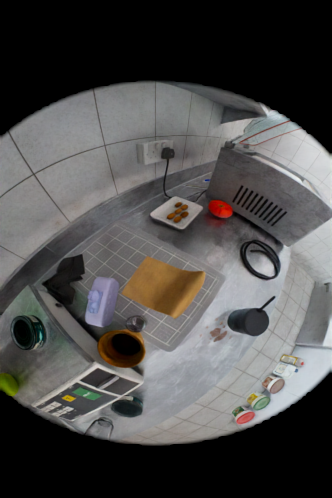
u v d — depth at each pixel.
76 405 0.132
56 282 0.313
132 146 0.276
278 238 0.419
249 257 0.404
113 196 0.405
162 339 0.291
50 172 0.191
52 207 0.267
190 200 0.536
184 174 0.551
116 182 0.364
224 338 0.288
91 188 0.317
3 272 0.240
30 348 0.134
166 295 0.331
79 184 0.277
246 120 0.392
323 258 0.955
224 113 0.272
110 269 0.379
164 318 0.317
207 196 0.520
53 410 0.100
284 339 0.919
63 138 0.140
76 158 0.208
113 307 0.314
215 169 0.379
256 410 0.395
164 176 0.444
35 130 0.082
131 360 0.205
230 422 0.431
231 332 0.295
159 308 0.308
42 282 0.336
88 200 0.343
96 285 0.278
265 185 0.302
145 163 0.334
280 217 0.349
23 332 0.149
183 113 0.224
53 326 0.187
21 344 0.135
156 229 0.451
